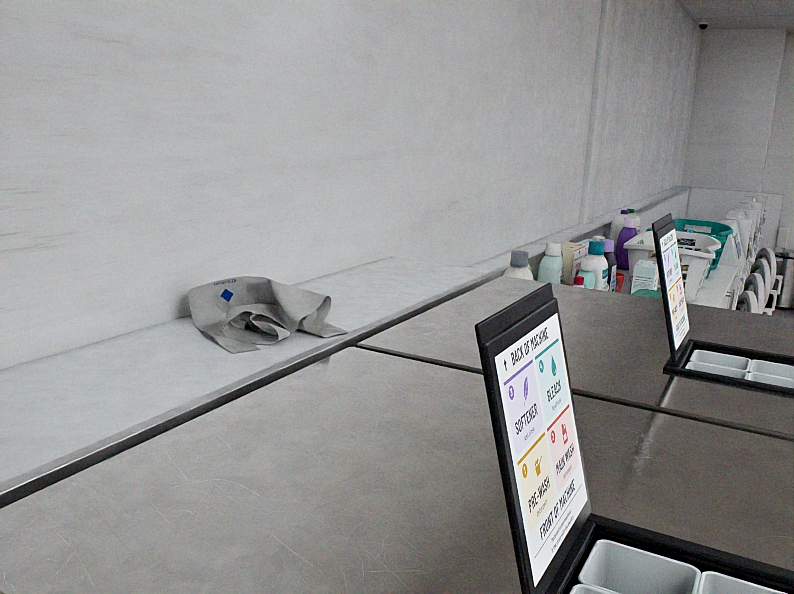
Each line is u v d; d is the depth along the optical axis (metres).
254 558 0.702
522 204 3.290
